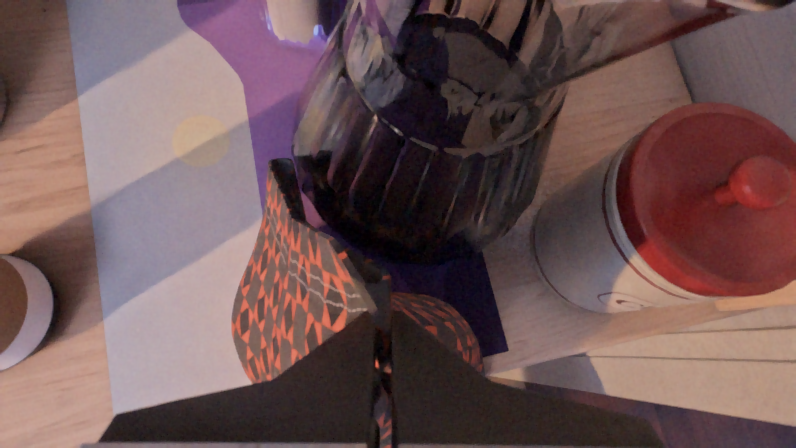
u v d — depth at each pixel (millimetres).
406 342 111
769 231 242
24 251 329
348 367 97
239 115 362
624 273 266
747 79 357
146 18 372
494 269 356
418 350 106
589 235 279
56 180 341
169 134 354
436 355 104
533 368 824
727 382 424
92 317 324
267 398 85
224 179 351
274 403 83
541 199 371
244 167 354
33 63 357
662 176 243
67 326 321
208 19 376
